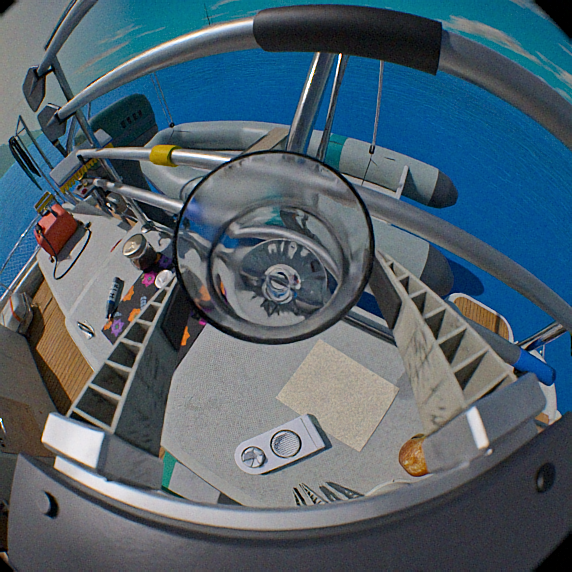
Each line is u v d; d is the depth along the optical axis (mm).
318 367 483
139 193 461
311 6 69
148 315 80
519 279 139
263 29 91
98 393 54
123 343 67
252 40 106
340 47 90
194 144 2558
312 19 75
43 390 1235
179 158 279
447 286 1266
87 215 1169
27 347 1477
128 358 70
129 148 332
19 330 1521
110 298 607
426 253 1255
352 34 75
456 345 57
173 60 140
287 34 91
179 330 85
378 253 89
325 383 465
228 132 2377
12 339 1287
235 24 96
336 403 442
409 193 1863
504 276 149
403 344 70
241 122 2361
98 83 186
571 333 107
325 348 501
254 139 2325
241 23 94
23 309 1559
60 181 439
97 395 54
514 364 210
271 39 98
